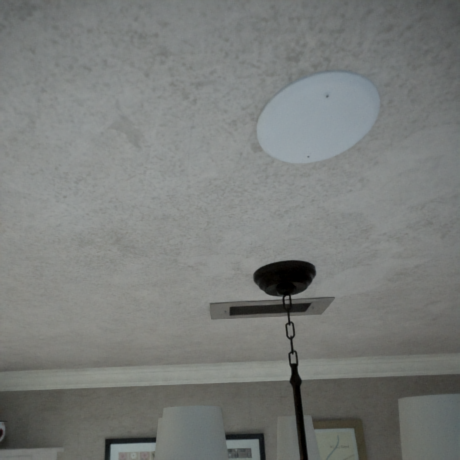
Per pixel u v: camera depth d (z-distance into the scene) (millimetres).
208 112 413
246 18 320
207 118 421
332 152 466
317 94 385
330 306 1072
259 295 969
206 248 715
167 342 1427
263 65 362
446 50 353
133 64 357
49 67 357
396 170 515
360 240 703
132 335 1312
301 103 395
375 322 1248
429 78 381
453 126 443
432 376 1839
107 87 380
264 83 381
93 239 669
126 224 625
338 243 712
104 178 513
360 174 521
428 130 448
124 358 1692
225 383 1886
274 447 1784
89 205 571
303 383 1865
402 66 367
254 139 453
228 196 560
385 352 1745
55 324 1158
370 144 467
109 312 1063
